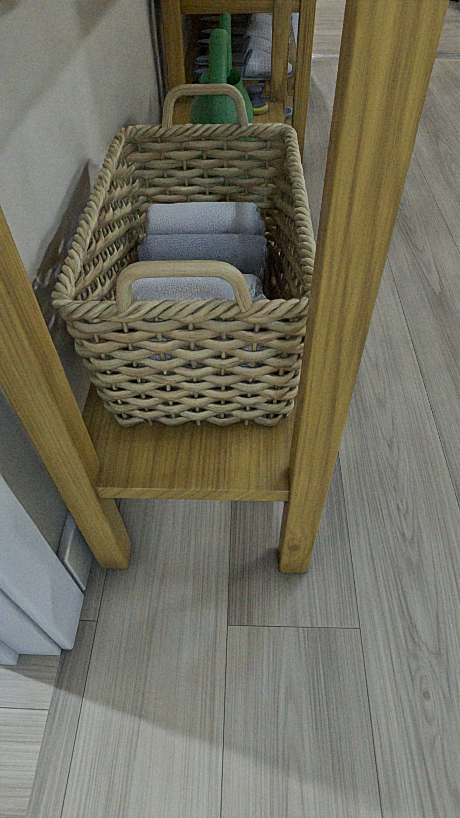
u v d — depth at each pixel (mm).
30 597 461
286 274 558
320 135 1453
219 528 673
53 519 552
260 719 531
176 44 1046
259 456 516
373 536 661
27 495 485
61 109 555
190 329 425
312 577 628
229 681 555
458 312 943
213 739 520
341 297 303
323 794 488
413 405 801
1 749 517
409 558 641
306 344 361
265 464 510
